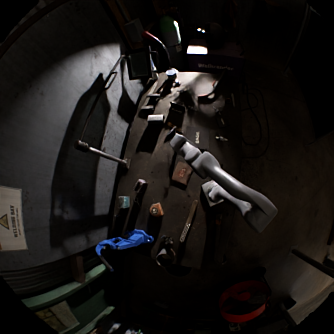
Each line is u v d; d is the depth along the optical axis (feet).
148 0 2.286
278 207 4.170
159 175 2.630
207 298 3.662
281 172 4.467
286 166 4.454
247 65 6.008
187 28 4.232
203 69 3.760
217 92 2.803
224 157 2.451
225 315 1.833
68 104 1.459
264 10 1.799
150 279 4.469
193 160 1.419
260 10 1.912
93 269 2.288
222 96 2.754
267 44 4.128
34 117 0.929
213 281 3.939
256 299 2.020
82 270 1.706
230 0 2.148
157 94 3.023
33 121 0.929
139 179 2.454
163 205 2.479
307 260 1.940
